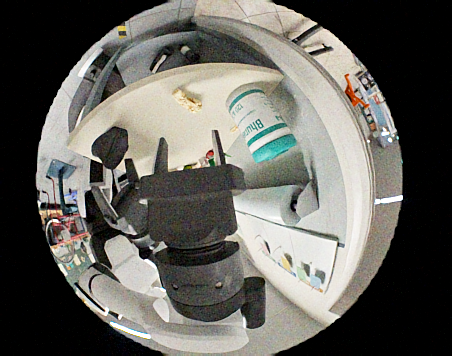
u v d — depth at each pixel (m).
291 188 0.255
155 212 0.088
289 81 0.169
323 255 0.217
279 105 0.243
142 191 0.090
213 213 0.091
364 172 0.085
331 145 0.158
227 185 0.097
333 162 0.167
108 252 0.195
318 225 0.254
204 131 0.339
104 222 0.257
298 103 0.188
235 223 0.091
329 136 0.155
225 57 0.279
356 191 0.110
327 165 0.187
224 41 0.184
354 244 0.100
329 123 0.140
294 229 0.369
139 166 0.330
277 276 0.722
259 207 0.334
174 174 0.098
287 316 0.348
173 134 0.272
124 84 0.348
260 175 0.497
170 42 0.217
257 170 0.504
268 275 0.985
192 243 0.075
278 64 0.156
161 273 0.064
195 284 0.055
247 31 0.113
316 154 0.208
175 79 0.117
